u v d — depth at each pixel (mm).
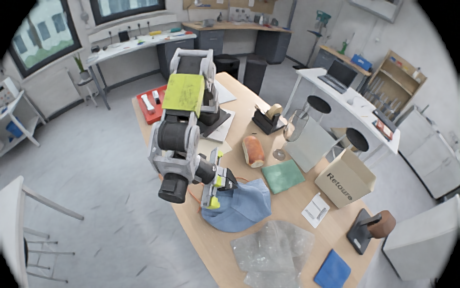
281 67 3278
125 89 2250
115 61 1964
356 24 1904
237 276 351
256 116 679
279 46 2871
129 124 1770
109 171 1367
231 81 914
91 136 1605
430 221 637
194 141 252
